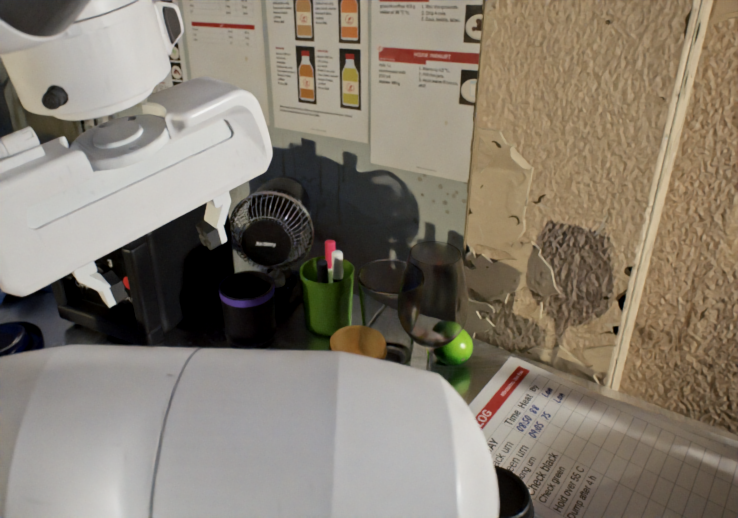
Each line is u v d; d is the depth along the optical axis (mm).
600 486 585
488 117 730
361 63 950
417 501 195
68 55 285
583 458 618
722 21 644
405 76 908
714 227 721
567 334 769
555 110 676
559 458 619
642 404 718
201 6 1133
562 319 766
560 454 624
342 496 194
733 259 721
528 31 663
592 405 687
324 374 227
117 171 350
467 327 866
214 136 385
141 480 201
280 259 876
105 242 360
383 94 945
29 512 176
